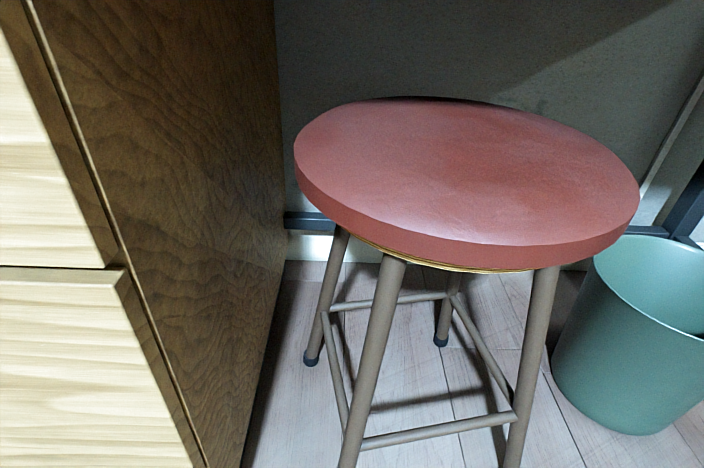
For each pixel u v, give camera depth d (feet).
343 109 1.388
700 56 2.301
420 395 2.260
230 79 1.366
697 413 2.255
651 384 1.837
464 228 0.826
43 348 0.826
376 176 0.969
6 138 0.546
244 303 1.697
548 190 0.948
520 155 1.103
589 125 2.554
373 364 1.245
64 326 0.784
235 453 1.644
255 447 1.981
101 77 0.651
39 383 0.903
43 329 0.790
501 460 1.987
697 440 2.124
